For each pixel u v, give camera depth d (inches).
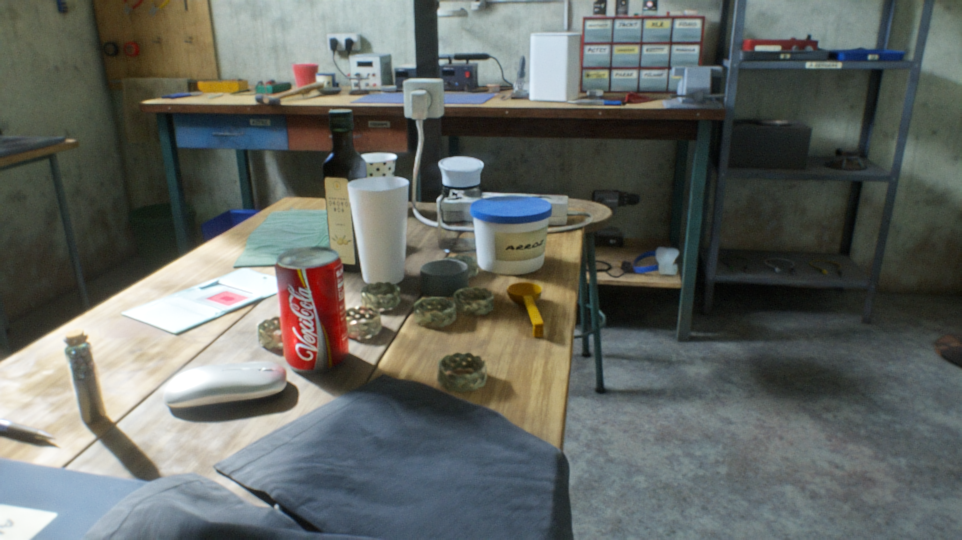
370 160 51.75
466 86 104.69
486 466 21.32
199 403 25.26
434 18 48.85
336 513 19.51
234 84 107.89
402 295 35.71
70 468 22.29
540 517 19.47
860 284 100.65
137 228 117.60
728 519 63.22
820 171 98.02
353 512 19.59
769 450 73.07
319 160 123.06
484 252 38.54
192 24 117.96
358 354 29.55
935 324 101.75
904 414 79.27
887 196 95.81
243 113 95.13
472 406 24.68
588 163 115.06
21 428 23.87
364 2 112.52
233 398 25.47
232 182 127.44
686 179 113.19
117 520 18.46
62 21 113.80
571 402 82.49
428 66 50.01
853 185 108.82
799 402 81.94
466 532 18.61
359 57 106.13
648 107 86.51
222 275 38.75
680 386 85.73
